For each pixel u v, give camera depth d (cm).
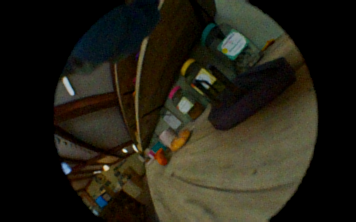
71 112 42.5
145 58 18.0
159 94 46.2
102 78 75.4
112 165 428.5
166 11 7.7
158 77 31.9
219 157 5.3
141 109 40.6
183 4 7.1
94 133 133.5
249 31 13.1
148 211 80.8
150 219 57.3
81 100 59.0
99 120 126.7
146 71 23.1
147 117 56.7
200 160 7.2
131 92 54.1
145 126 67.1
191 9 9.5
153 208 84.9
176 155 15.6
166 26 12.3
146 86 29.9
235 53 13.1
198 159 7.6
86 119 90.6
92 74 56.1
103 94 95.1
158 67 26.3
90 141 132.9
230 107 6.1
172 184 6.8
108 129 176.5
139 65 19.5
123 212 43.4
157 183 9.8
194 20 14.4
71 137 59.8
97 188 220.5
